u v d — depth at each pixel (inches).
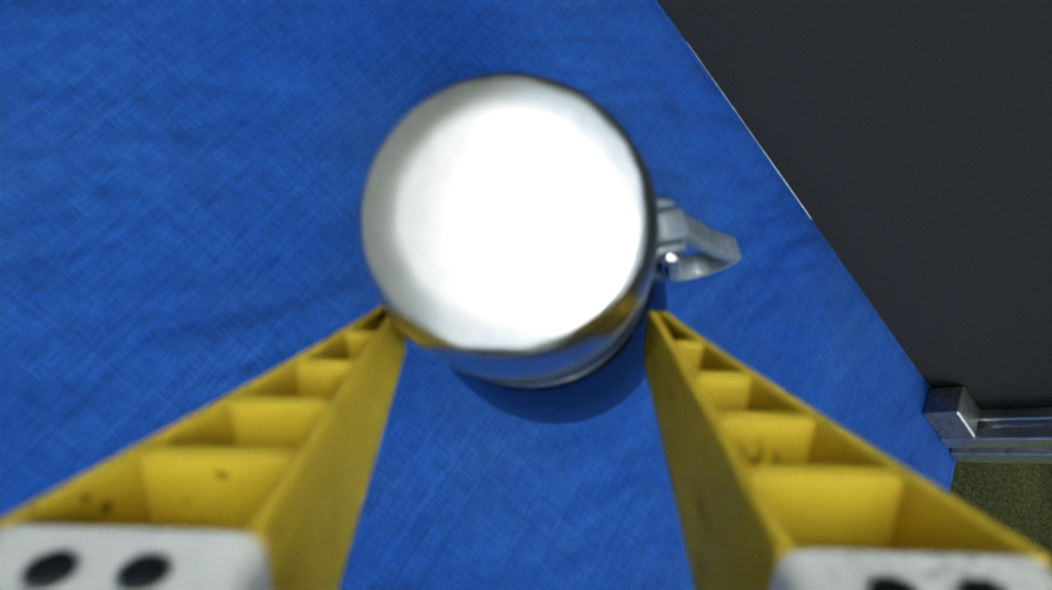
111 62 13.57
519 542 16.98
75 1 13.39
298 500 3.20
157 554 2.61
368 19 17.11
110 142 13.31
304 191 15.38
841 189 25.52
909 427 28.68
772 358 24.14
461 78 18.45
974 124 21.53
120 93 13.56
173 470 3.39
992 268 24.70
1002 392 28.43
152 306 13.23
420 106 4.56
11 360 11.84
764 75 23.88
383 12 17.40
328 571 3.75
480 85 4.54
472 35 18.92
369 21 17.12
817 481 3.37
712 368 4.98
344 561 4.10
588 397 6.96
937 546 3.21
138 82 13.79
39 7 13.01
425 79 17.78
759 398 4.45
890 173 24.10
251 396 4.00
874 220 25.74
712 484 3.74
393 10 17.58
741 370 4.63
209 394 13.54
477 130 4.49
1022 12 18.84
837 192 25.69
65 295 12.45
